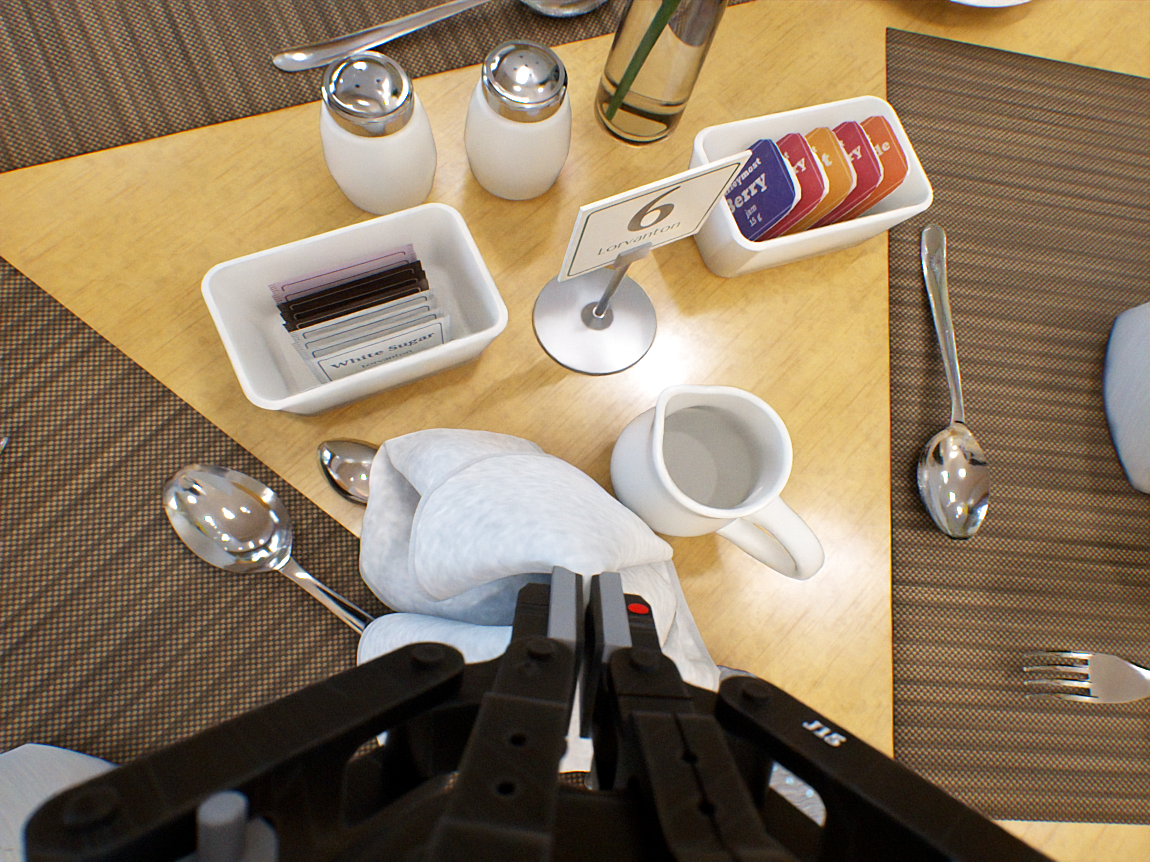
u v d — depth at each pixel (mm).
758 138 333
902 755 319
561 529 179
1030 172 401
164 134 327
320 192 334
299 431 309
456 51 360
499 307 283
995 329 375
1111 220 402
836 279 367
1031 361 374
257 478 302
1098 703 339
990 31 420
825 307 363
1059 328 381
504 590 286
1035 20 427
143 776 83
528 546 176
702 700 122
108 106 326
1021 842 91
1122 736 337
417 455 278
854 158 324
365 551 292
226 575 292
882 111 336
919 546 342
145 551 289
